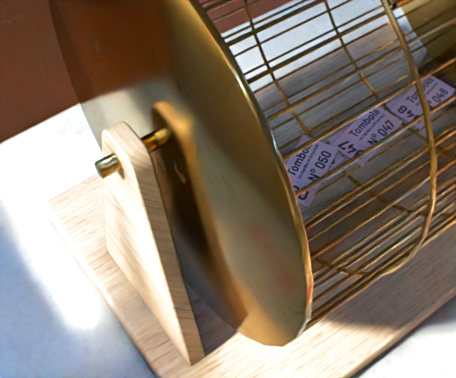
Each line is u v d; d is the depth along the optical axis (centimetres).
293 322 33.7
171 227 44.2
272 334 37.4
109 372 50.4
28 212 58.6
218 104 28.8
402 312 51.3
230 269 38.1
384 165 59.5
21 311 53.1
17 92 169.2
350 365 48.9
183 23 27.8
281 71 68.6
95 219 56.1
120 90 39.5
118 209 43.5
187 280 47.3
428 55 63.3
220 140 30.5
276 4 188.8
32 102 167.1
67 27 42.6
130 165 36.2
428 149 31.0
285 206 28.1
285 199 27.7
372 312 51.3
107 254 54.2
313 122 62.3
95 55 40.4
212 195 34.8
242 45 70.7
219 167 32.1
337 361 49.1
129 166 36.3
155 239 39.9
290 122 62.2
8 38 181.1
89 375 50.2
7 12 187.6
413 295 52.2
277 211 29.0
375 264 53.8
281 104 63.5
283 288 32.7
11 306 53.4
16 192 59.8
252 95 26.4
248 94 26.4
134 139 36.8
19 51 178.0
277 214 29.1
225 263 38.3
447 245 54.8
